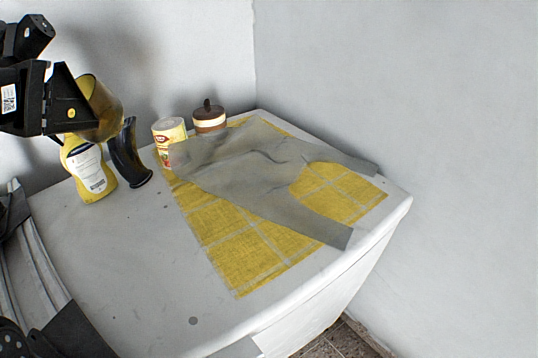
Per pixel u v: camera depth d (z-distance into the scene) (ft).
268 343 1.233
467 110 1.005
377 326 2.446
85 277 0.934
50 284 0.736
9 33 0.520
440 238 1.426
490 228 1.042
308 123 2.284
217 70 2.418
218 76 2.462
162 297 0.905
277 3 1.893
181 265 1.052
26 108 0.424
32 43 0.642
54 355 0.439
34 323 0.631
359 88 1.627
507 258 0.933
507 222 0.922
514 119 0.760
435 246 1.482
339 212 1.302
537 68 0.535
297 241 1.158
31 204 1.361
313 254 1.093
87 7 1.315
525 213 0.798
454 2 0.774
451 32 0.886
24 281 0.811
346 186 1.478
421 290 1.698
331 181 1.525
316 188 1.476
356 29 1.408
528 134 0.704
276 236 1.190
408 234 1.696
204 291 0.944
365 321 2.650
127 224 1.258
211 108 1.969
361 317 2.703
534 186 0.725
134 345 0.698
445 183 1.290
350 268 1.254
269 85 2.566
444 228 1.378
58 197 1.444
